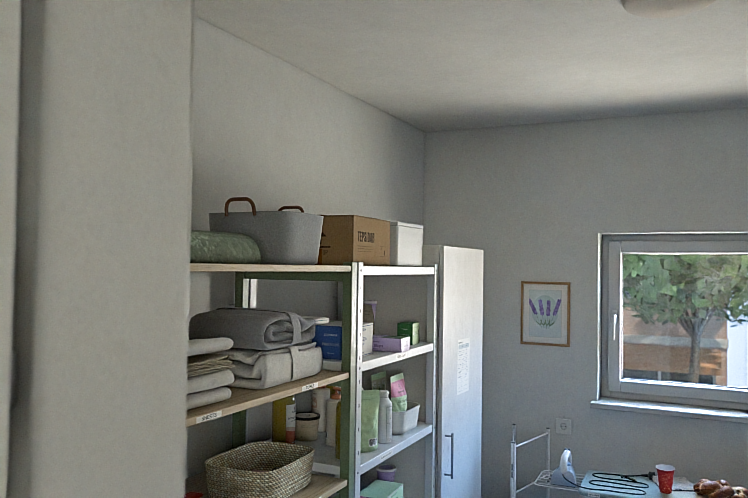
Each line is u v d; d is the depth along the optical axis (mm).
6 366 319
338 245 2246
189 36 481
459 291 2972
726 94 3013
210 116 2225
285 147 2629
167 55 461
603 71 2692
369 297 2932
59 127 383
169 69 463
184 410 485
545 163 3649
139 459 438
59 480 384
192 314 2148
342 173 3049
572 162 3588
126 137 428
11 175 322
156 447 452
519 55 2506
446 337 2820
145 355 443
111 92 417
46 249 376
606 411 3474
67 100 388
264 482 1826
